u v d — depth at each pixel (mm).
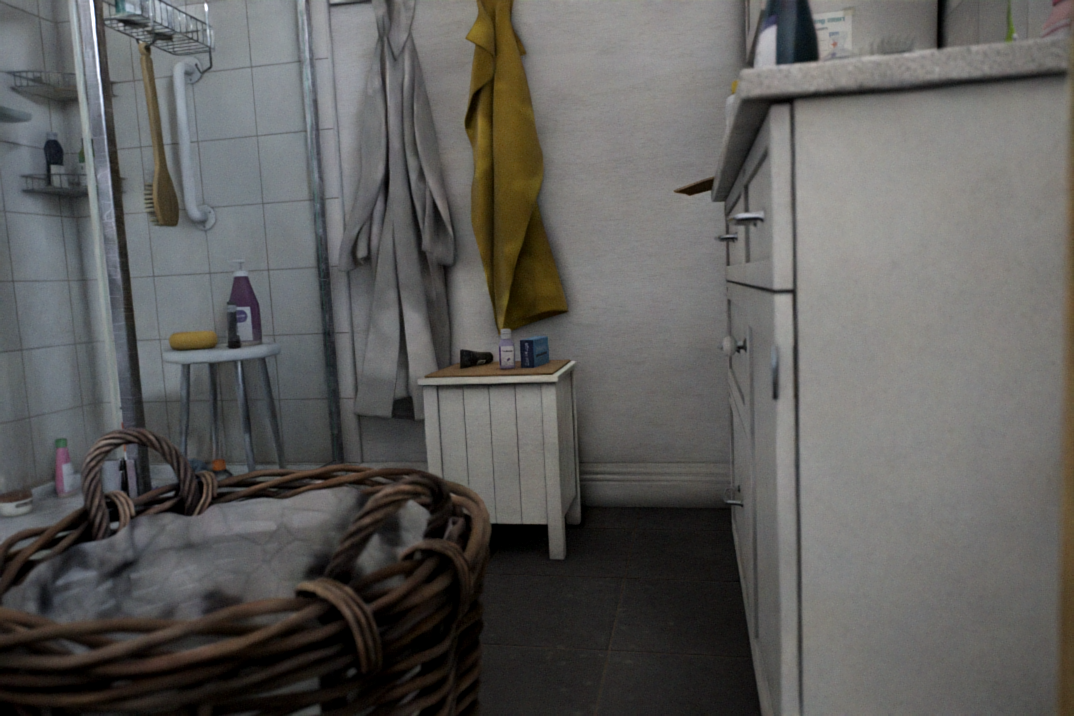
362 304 2333
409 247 2103
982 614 695
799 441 711
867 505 704
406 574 745
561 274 2201
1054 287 654
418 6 2199
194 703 616
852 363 693
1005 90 645
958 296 670
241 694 611
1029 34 1153
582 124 2142
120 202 1479
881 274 680
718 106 2065
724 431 2157
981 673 700
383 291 2158
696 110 2078
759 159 818
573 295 2200
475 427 1840
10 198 2251
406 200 2101
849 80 657
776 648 773
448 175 2235
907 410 688
